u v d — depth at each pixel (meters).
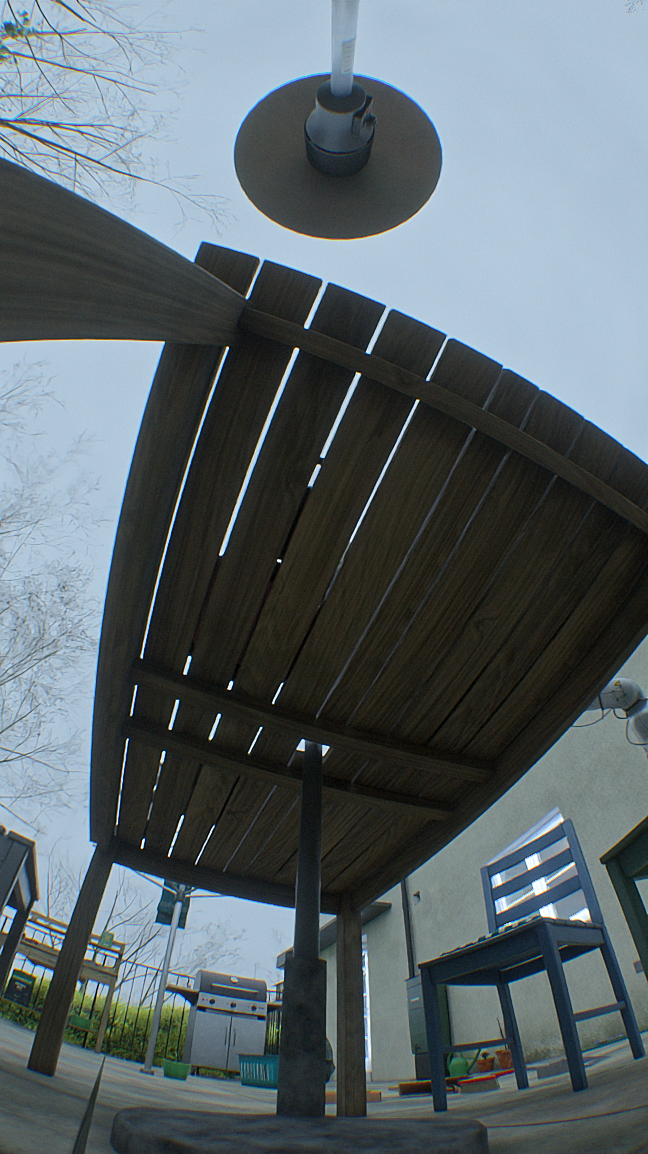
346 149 1.010
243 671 0.749
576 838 1.230
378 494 0.595
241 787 0.918
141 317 0.207
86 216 0.113
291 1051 0.358
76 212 0.106
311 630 0.708
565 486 0.578
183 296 0.248
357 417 0.543
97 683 0.776
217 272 0.449
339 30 0.458
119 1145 0.175
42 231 0.097
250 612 0.690
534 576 0.652
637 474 0.561
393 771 0.882
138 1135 0.181
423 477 0.581
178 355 0.501
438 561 0.642
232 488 0.592
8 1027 1.427
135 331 0.209
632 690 0.824
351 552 0.638
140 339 0.222
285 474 0.582
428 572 0.652
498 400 0.524
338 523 0.616
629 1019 0.649
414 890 4.921
